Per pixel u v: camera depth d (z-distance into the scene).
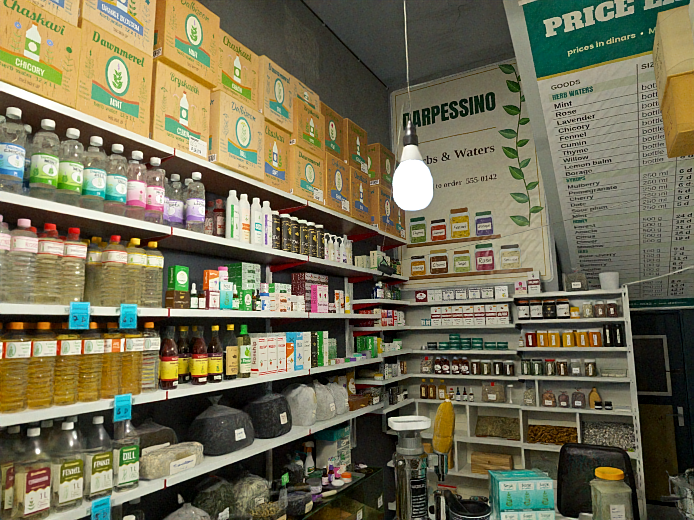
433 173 4.389
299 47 3.359
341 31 3.842
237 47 2.322
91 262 1.668
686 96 2.073
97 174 1.608
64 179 1.518
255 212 2.343
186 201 2.036
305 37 3.443
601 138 2.973
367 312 3.690
